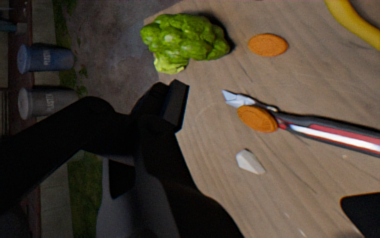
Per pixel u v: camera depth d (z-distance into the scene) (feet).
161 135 0.193
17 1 15.149
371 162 0.820
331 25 0.883
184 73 1.490
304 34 0.941
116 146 0.202
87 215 6.858
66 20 10.488
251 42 1.083
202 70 1.365
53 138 0.164
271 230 1.038
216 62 1.285
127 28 6.259
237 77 1.161
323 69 0.890
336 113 0.864
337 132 0.821
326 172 0.892
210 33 1.124
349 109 0.842
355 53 0.835
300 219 0.962
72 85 9.114
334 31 0.875
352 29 0.799
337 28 0.870
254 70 1.091
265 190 1.037
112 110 0.211
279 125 0.940
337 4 0.823
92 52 7.944
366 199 0.248
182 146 1.411
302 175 0.941
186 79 1.467
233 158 1.140
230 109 1.173
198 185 1.296
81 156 7.375
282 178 0.988
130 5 6.232
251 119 0.997
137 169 0.165
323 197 0.907
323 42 0.895
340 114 0.857
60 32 11.029
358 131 0.793
